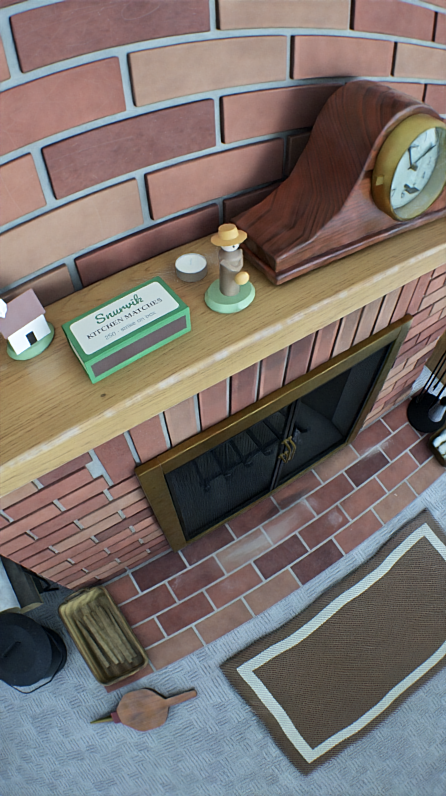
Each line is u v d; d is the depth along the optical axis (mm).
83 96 337
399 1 356
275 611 1449
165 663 1357
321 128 449
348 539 1572
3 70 272
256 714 1223
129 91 364
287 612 1443
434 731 1080
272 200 513
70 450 430
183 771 1109
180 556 1584
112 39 300
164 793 1053
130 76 348
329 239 490
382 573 1477
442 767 970
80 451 442
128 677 1328
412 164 444
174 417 889
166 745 1175
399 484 1677
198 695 1287
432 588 1417
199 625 1434
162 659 1366
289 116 472
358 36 405
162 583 1530
